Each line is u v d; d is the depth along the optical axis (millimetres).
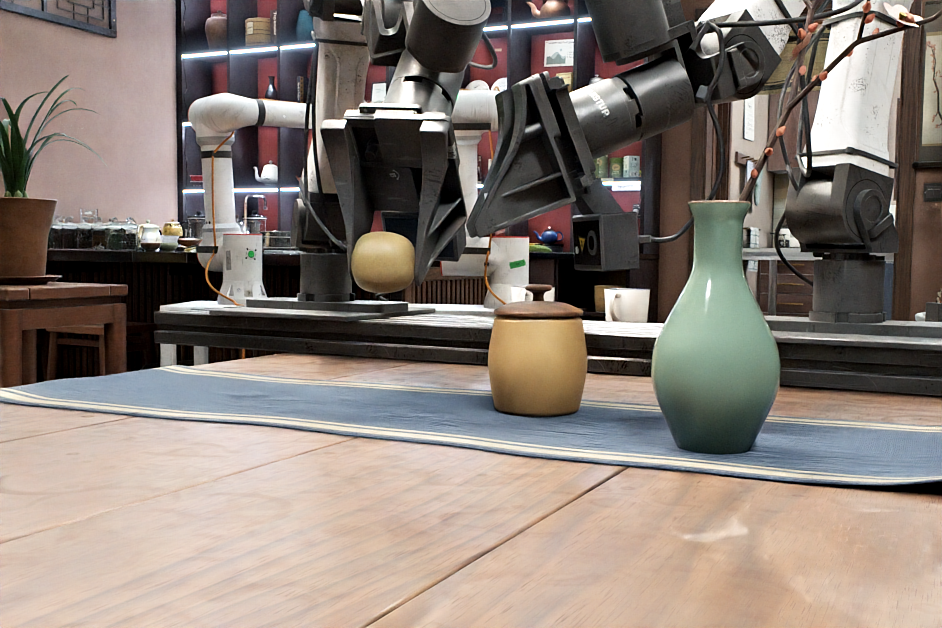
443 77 854
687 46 844
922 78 4880
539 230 5758
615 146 829
